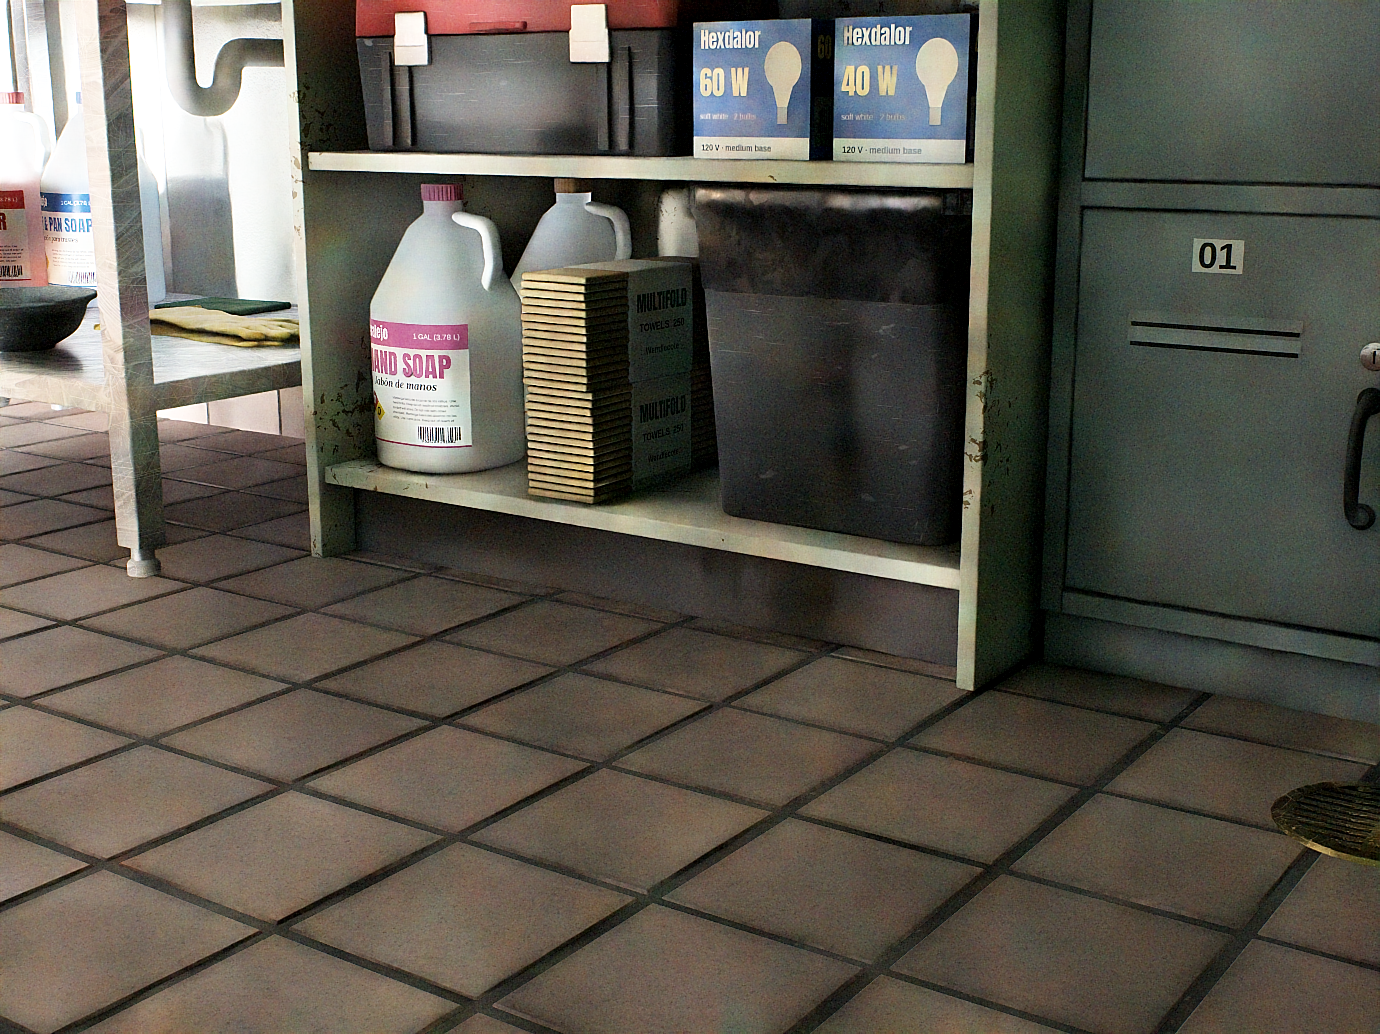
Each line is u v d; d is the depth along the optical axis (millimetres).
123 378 1746
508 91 1671
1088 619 1490
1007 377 1419
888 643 1542
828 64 1492
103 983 970
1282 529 1369
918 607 1517
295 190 1785
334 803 1219
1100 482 1449
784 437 1568
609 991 961
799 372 1541
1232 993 956
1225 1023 925
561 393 1673
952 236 1428
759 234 1526
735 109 1524
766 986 965
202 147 2554
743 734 1350
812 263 1503
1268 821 1185
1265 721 1376
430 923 1041
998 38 1325
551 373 1675
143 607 1693
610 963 992
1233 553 1396
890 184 1410
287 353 1982
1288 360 1342
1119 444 1433
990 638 1459
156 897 1075
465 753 1312
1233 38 1319
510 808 1214
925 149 1427
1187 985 966
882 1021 928
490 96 1685
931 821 1186
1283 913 1052
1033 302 1443
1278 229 1327
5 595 1736
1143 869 1111
